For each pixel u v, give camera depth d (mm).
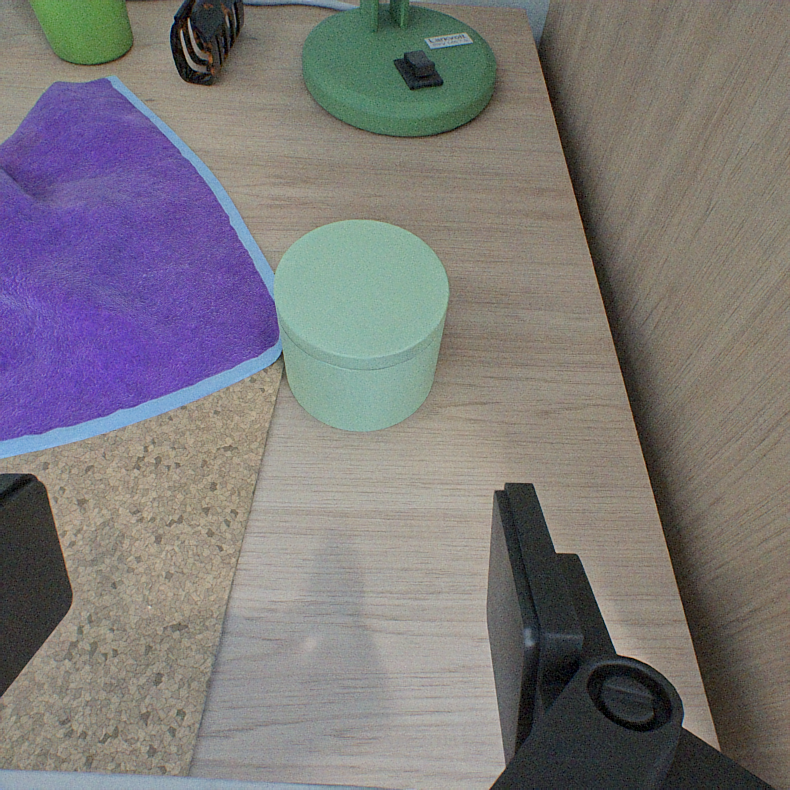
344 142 407
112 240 320
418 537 262
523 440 292
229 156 390
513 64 475
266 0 492
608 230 386
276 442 282
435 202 380
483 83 421
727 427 257
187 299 313
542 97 453
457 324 328
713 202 270
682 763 66
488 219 375
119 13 422
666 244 311
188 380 290
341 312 249
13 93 410
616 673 72
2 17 460
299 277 258
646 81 337
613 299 376
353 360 240
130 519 254
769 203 233
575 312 339
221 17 421
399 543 260
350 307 251
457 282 345
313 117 419
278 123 413
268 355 300
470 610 247
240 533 254
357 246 271
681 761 66
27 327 289
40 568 112
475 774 216
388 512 267
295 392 288
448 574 254
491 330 327
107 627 231
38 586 112
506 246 363
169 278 320
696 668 241
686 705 234
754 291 241
